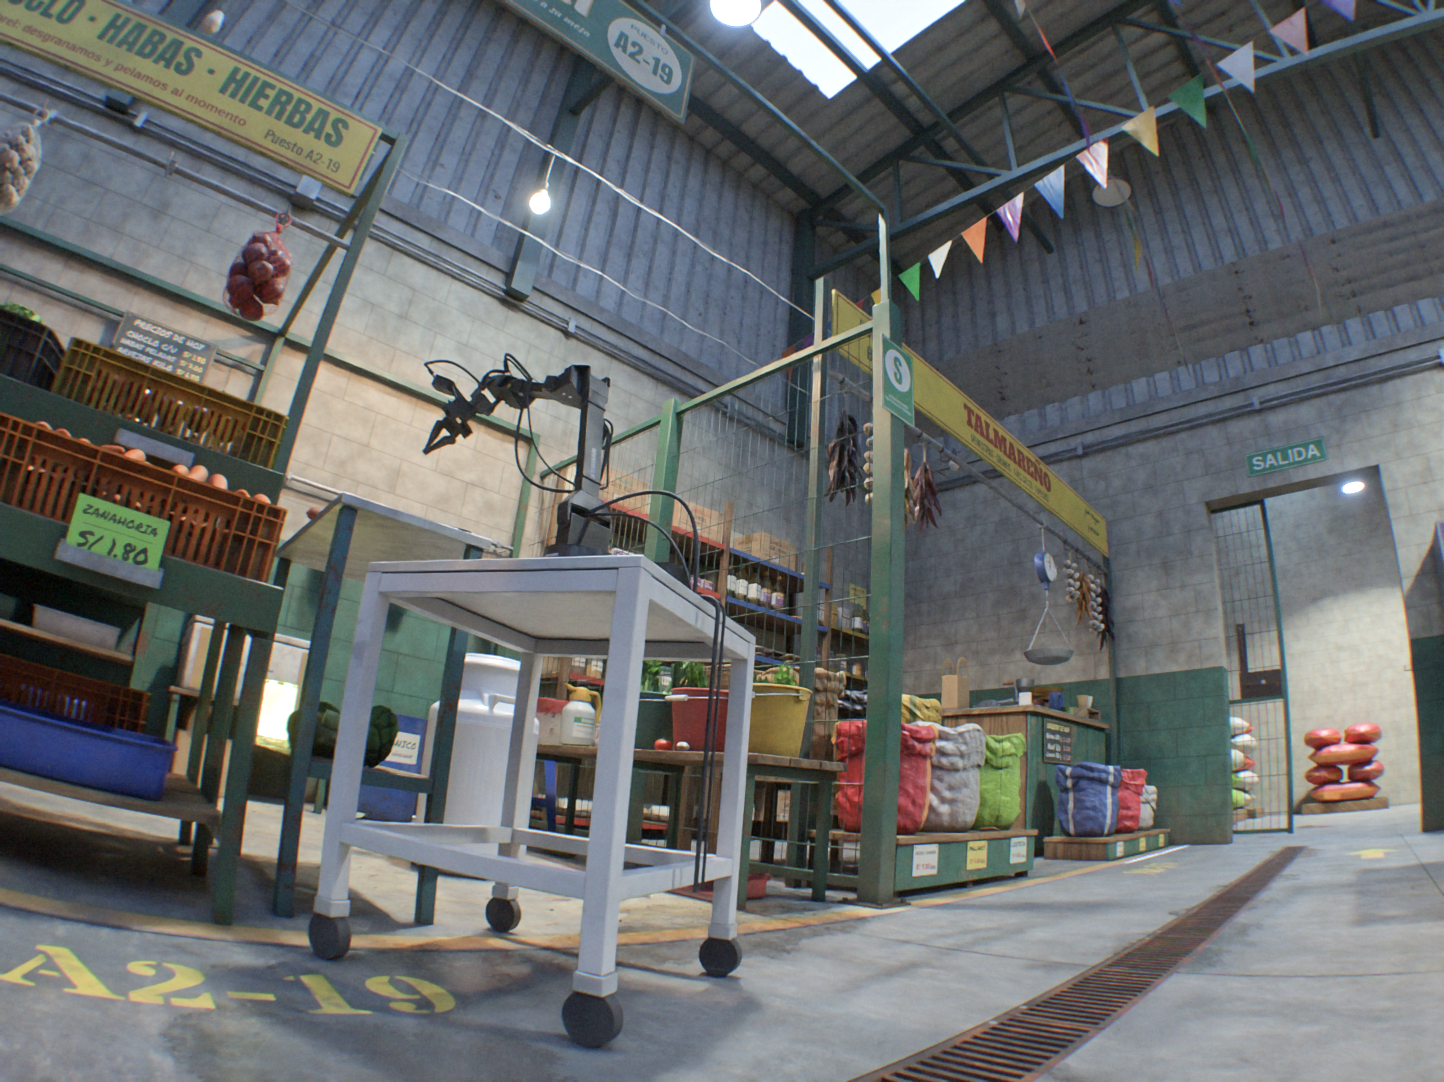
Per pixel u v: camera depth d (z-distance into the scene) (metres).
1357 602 9.061
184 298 2.967
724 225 6.202
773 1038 0.829
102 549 0.868
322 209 3.551
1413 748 7.897
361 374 3.652
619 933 1.406
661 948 1.308
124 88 1.481
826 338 3.046
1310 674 9.337
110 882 0.917
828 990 1.077
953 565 6.322
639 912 1.676
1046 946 1.408
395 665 3.540
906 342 7.598
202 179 1.682
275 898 1.055
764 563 4.995
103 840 1.187
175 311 2.957
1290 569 9.962
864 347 3.214
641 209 5.518
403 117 4.115
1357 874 2.008
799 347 6.282
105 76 1.435
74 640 2.066
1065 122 5.969
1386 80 4.258
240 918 0.964
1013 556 5.926
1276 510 10.340
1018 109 5.885
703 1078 0.680
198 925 0.861
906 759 2.366
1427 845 2.514
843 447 2.964
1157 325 5.581
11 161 1.171
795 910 1.889
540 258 4.749
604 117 5.396
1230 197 5.267
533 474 4.270
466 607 1.235
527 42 4.942
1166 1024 0.811
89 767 0.853
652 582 0.946
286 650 2.772
